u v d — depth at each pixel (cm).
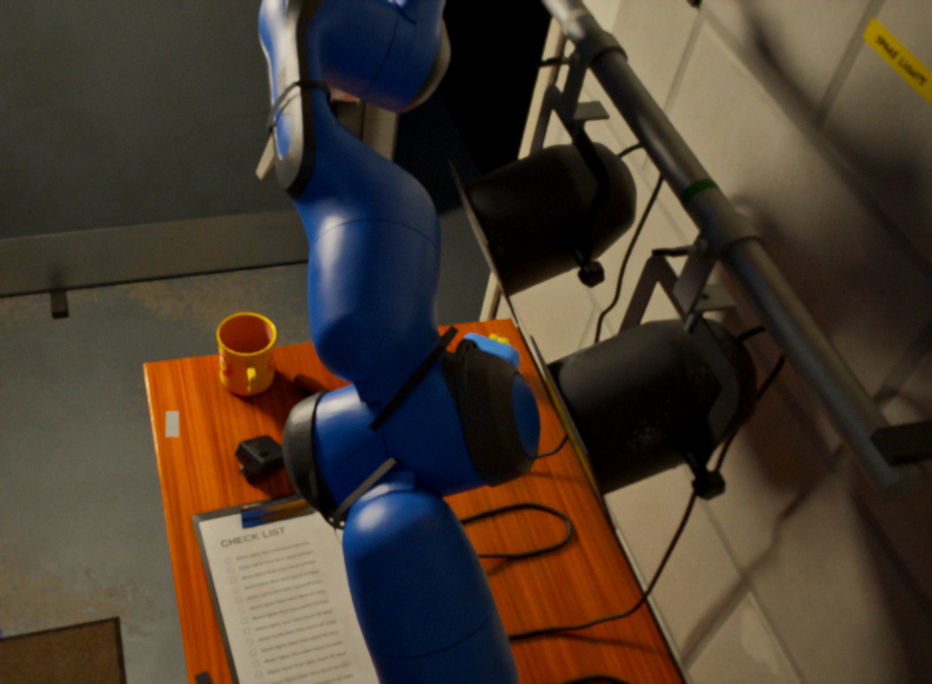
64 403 269.2
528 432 79.2
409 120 361.9
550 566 141.9
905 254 86.5
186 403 156.6
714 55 108.9
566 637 135.0
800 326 73.3
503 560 142.0
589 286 105.8
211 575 137.2
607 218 106.5
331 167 84.1
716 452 118.8
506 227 106.4
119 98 252.2
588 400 90.2
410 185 84.8
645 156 125.7
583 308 148.3
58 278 291.4
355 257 79.7
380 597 76.3
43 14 231.4
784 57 98.1
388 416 80.1
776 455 107.6
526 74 384.9
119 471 256.3
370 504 78.8
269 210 290.7
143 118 258.1
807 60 95.0
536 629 134.7
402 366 79.7
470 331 170.5
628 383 89.7
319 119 86.2
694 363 89.0
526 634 134.2
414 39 95.5
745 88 104.5
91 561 239.2
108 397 271.5
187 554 139.4
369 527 76.7
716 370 85.2
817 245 97.0
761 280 76.5
